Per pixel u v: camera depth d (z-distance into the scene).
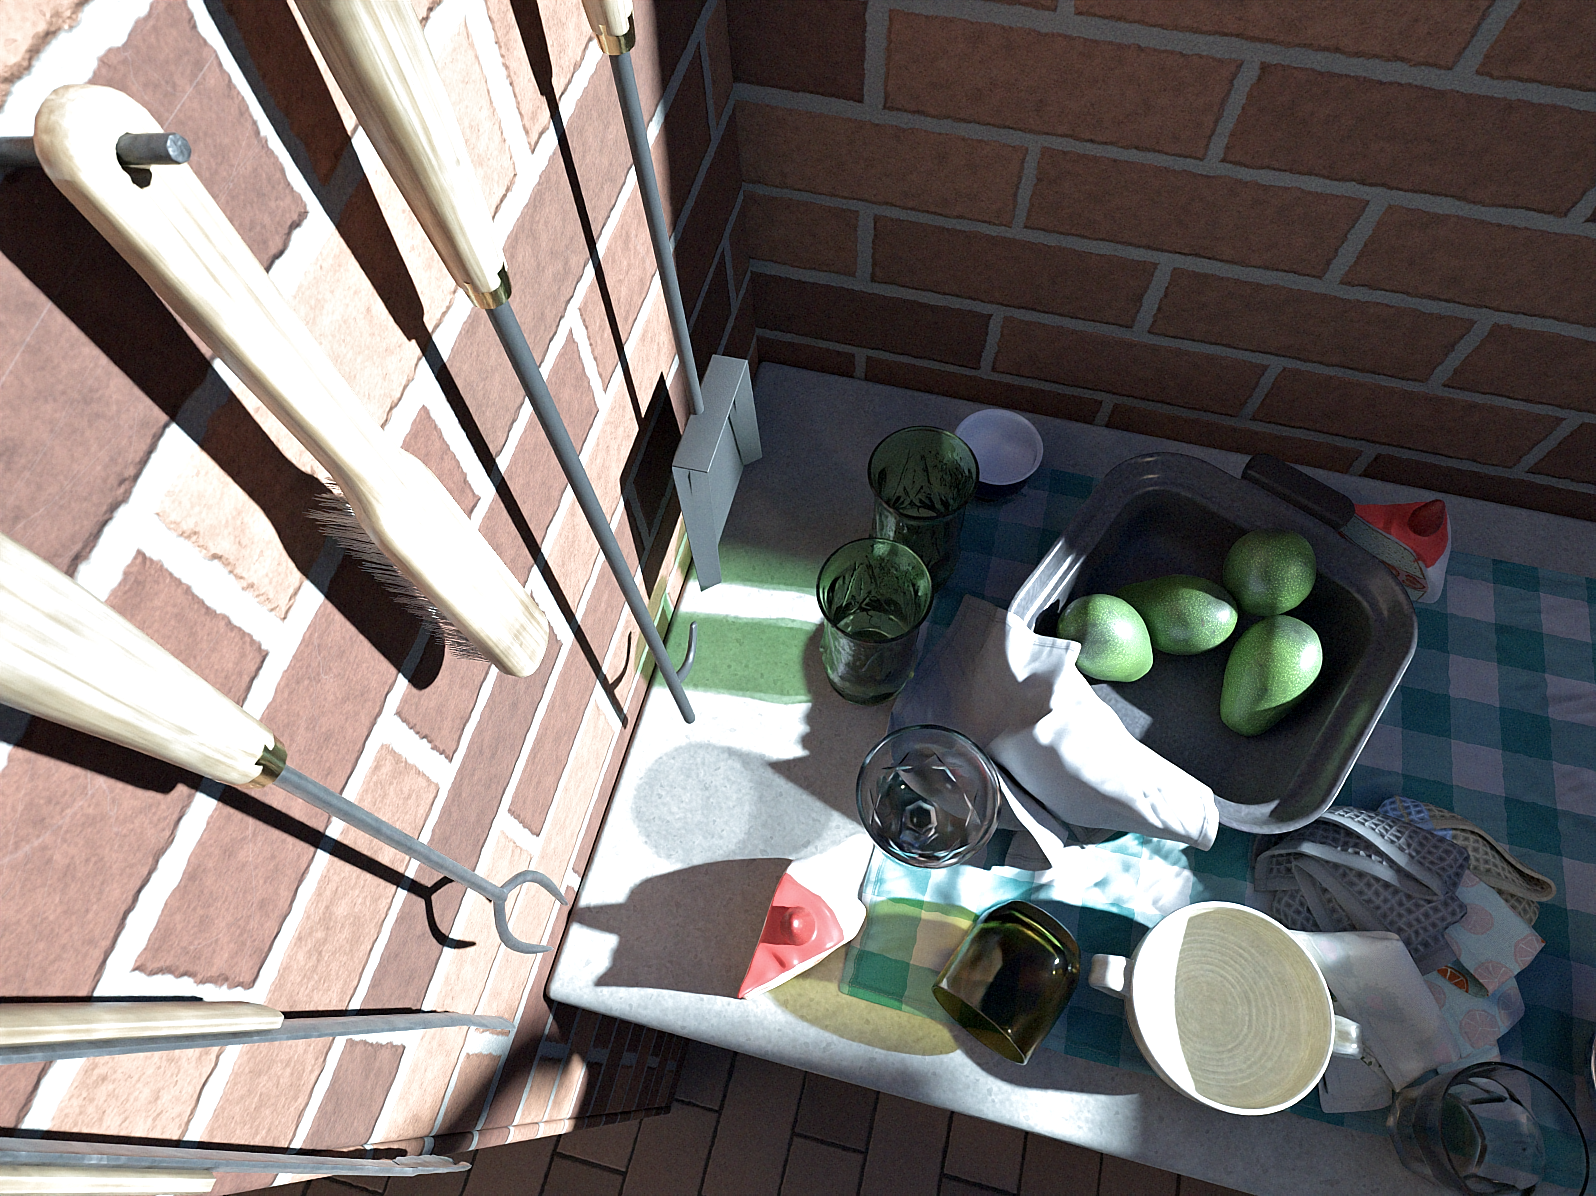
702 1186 1.452
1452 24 0.565
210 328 0.237
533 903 0.668
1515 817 0.775
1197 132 0.661
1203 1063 0.680
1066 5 0.609
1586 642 0.838
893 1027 0.715
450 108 0.299
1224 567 0.790
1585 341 0.731
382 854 0.449
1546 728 0.806
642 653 0.798
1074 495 0.906
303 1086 0.425
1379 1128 0.683
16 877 0.259
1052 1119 0.689
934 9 0.631
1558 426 0.809
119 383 0.258
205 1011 0.289
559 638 0.609
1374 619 0.772
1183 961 0.710
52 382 0.239
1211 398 0.879
